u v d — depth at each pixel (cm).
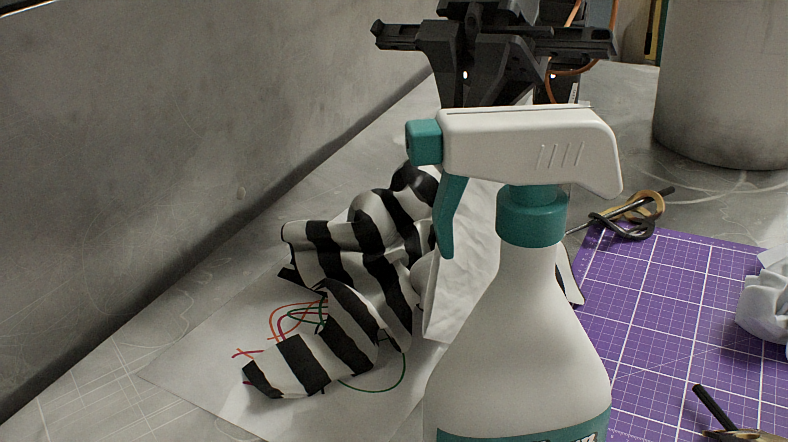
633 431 49.1
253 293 64.7
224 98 69.6
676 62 82.4
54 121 52.4
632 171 82.7
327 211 77.0
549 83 92.3
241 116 72.7
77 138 54.6
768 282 55.7
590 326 58.8
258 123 75.6
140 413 52.5
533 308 34.2
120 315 62.6
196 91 65.7
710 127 81.3
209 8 65.1
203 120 67.5
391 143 91.4
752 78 76.4
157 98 61.4
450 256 33.0
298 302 63.3
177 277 68.6
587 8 86.7
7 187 50.0
